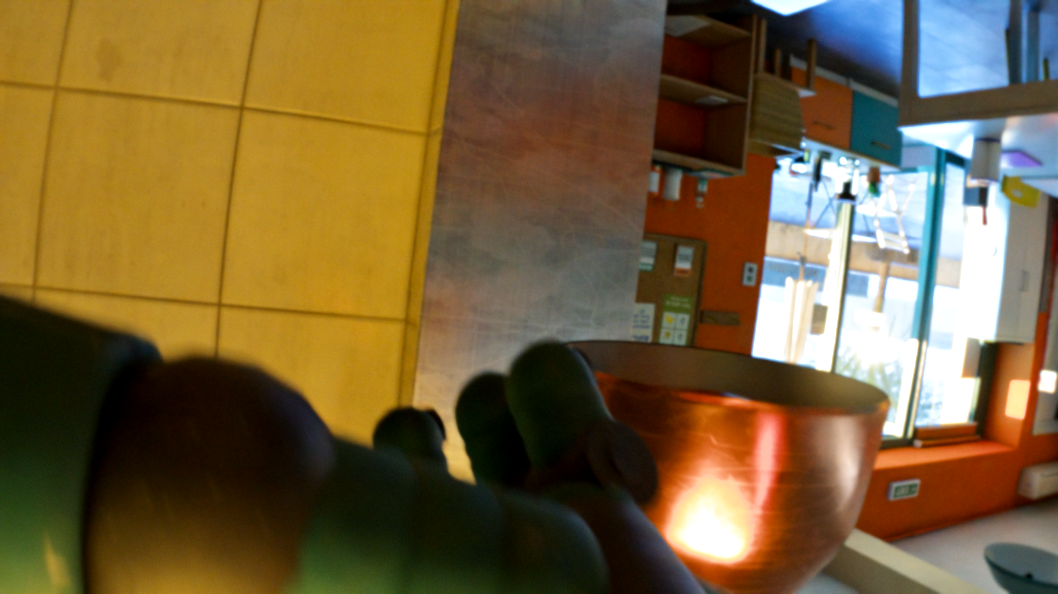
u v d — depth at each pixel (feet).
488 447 0.359
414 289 2.295
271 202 2.156
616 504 0.195
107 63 1.892
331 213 2.238
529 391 0.317
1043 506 17.359
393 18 2.252
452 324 2.046
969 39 9.189
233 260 2.123
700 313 11.629
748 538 0.857
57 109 1.842
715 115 11.050
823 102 12.128
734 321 11.852
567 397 0.311
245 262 2.139
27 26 1.770
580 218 2.180
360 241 2.285
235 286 2.133
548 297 2.161
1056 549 13.936
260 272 2.162
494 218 2.068
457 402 0.377
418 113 2.321
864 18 9.445
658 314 11.244
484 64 2.011
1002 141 6.219
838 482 0.877
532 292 2.138
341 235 2.258
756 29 10.899
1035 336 16.631
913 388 16.417
